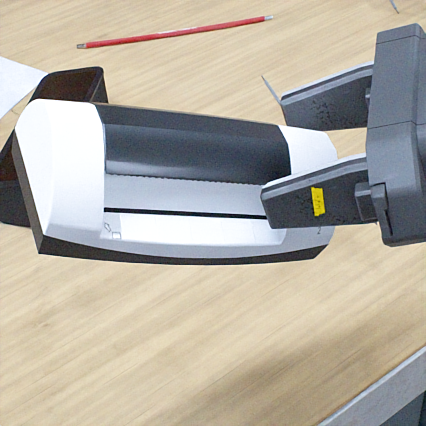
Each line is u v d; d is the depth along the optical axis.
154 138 0.454
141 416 0.633
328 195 0.472
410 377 0.683
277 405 0.640
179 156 0.460
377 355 0.674
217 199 0.478
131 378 0.657
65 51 0.976
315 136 0.520
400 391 0.682
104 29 1.010
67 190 0.428
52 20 1.023
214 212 0.481
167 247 0.463
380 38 0.510
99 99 0.849
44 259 0.745
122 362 0.667
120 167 0.441
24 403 0.640
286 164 0.496
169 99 0.913
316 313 0.704
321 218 0.480
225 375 0.659
